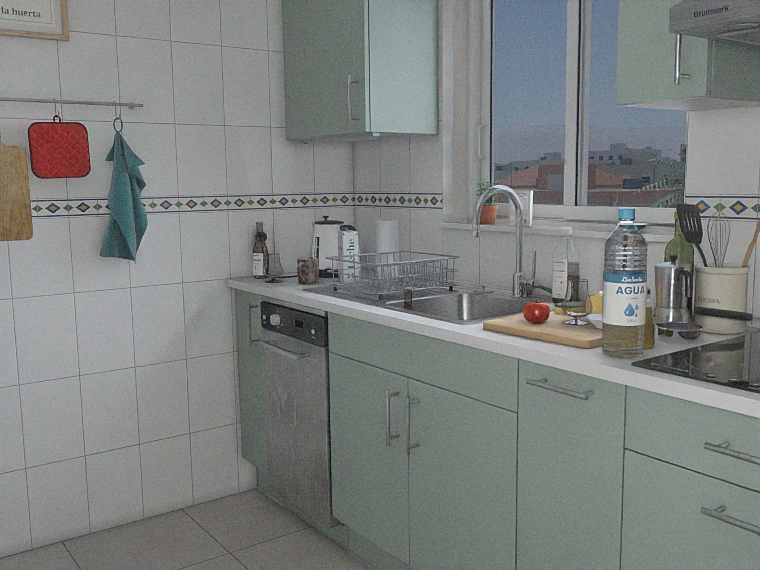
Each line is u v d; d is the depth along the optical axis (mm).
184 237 2883
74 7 2571
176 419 2938
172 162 2826
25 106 2512
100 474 2784
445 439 2030
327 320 2476
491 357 1856
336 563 2544
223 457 3074
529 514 1798
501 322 1907
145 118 2750
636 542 1555
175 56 2792
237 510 2965
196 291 2933
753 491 1342
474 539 1969
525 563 1824
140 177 2647
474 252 2724
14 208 2449
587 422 1631
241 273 3038
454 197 2872
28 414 2615
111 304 2745
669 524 1487
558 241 2403
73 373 2691
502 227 2574
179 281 2889
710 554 1420
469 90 2842
